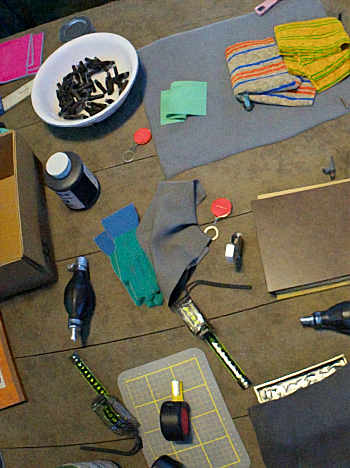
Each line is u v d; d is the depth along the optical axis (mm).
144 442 662
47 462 616
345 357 764
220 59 1124
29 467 603
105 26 1195
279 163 973
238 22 1192
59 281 818
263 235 852
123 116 1033
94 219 894
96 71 1082
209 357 758
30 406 674
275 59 1087
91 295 786
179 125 1019
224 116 1033
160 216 856
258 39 1160
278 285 802
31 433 644
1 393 668
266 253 833
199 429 684
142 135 993
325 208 883
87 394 703
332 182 923
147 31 1181
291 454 654
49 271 793
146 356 752
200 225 897
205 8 1226
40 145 987
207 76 1095
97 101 1047
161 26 1190
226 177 953
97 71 1084
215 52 1136
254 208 881
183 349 764
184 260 830
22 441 631
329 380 727
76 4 2606
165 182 934
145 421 684
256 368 751
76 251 854
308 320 770
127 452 647
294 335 785
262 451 663
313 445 664
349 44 1087
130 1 1249
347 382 714
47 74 1028
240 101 1056
